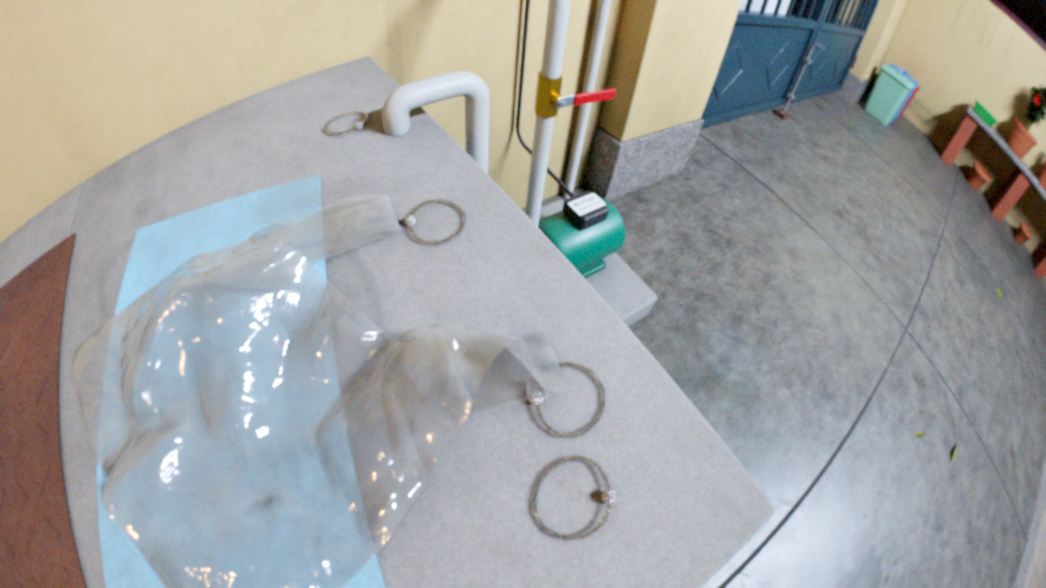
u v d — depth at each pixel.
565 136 1.064
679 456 0.268
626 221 1.192
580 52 0.865
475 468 0.261
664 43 0.846
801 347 0.961
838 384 0.893
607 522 0.241
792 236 1.212
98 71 0.356
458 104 0.812
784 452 0.793
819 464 0.768
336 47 0.583
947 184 1.702
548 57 0.504
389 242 0.371
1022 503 0.535
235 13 0.443
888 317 1.032
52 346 0.269
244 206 0.390
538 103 0.564
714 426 0.837
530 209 0.738
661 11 0.760
